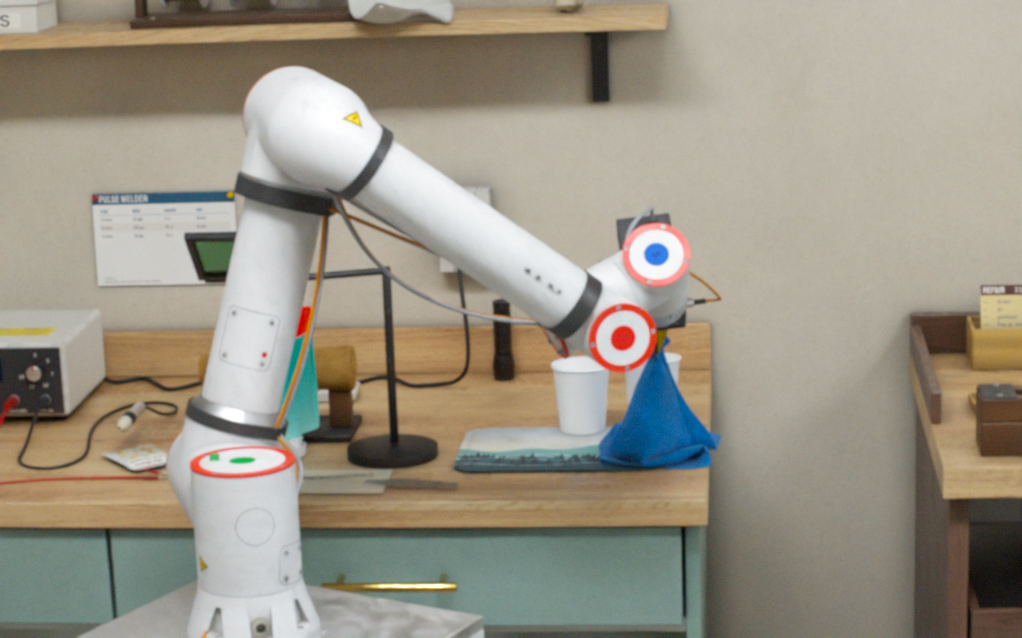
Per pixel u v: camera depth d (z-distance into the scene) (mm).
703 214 3559
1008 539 3478
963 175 3510
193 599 2887
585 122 3545
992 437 3026
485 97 3551
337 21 3407
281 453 2721
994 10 3452
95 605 3101
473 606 3052
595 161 3557
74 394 3456
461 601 3052
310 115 2638
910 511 3630
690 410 3183
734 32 3496
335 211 2759
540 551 3027
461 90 3552
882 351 3579
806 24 3483
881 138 3509
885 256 3547
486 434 3290
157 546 3075
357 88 3566
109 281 3663
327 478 3116
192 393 3574
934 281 3549
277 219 2754
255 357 2777
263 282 2764
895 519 3634
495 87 3546
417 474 3129
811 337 3585
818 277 3564
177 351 3668
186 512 2762
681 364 3599
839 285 3563
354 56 3556
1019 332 3433
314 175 2649
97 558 3086
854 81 3495
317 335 3642
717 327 3595
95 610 3103
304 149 2637
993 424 3022
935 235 3533
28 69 3606
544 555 3028
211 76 3582
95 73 3598
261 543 2663
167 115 3602
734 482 3645
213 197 3619
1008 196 3510
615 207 3569
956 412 3241
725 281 3578
